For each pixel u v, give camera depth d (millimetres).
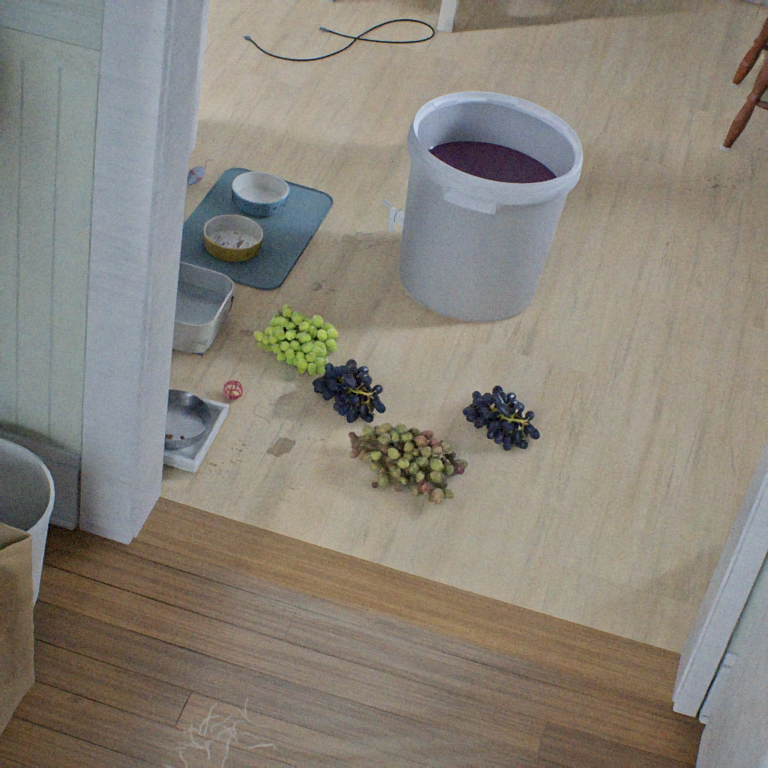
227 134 4065
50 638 2820
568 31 4728
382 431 3245
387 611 2977
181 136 2547
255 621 2918
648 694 2916
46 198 2593
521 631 2984
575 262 3869
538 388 3507
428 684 2868
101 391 2789
